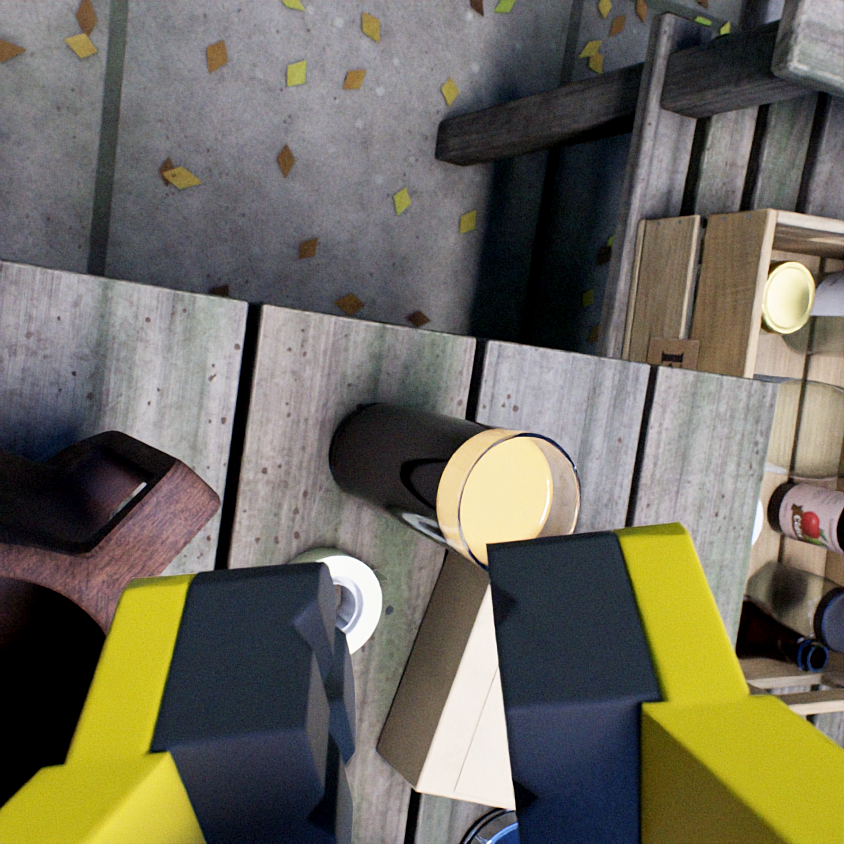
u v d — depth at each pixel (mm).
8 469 366
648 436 621
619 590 67
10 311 438
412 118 1316
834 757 55
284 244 1256
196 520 315
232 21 1192
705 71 904
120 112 1146
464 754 524
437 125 1335
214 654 67
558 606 67
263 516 505
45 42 1103
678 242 911
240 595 71
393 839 570
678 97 931
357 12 1262
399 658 555
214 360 483
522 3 1371
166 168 1175
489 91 1365
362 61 1273
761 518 988
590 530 608
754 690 946
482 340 560
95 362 457
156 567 309
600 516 610
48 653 429
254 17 1203
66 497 373
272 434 501
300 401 506
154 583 73
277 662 65
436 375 542
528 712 60
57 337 448
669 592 66
